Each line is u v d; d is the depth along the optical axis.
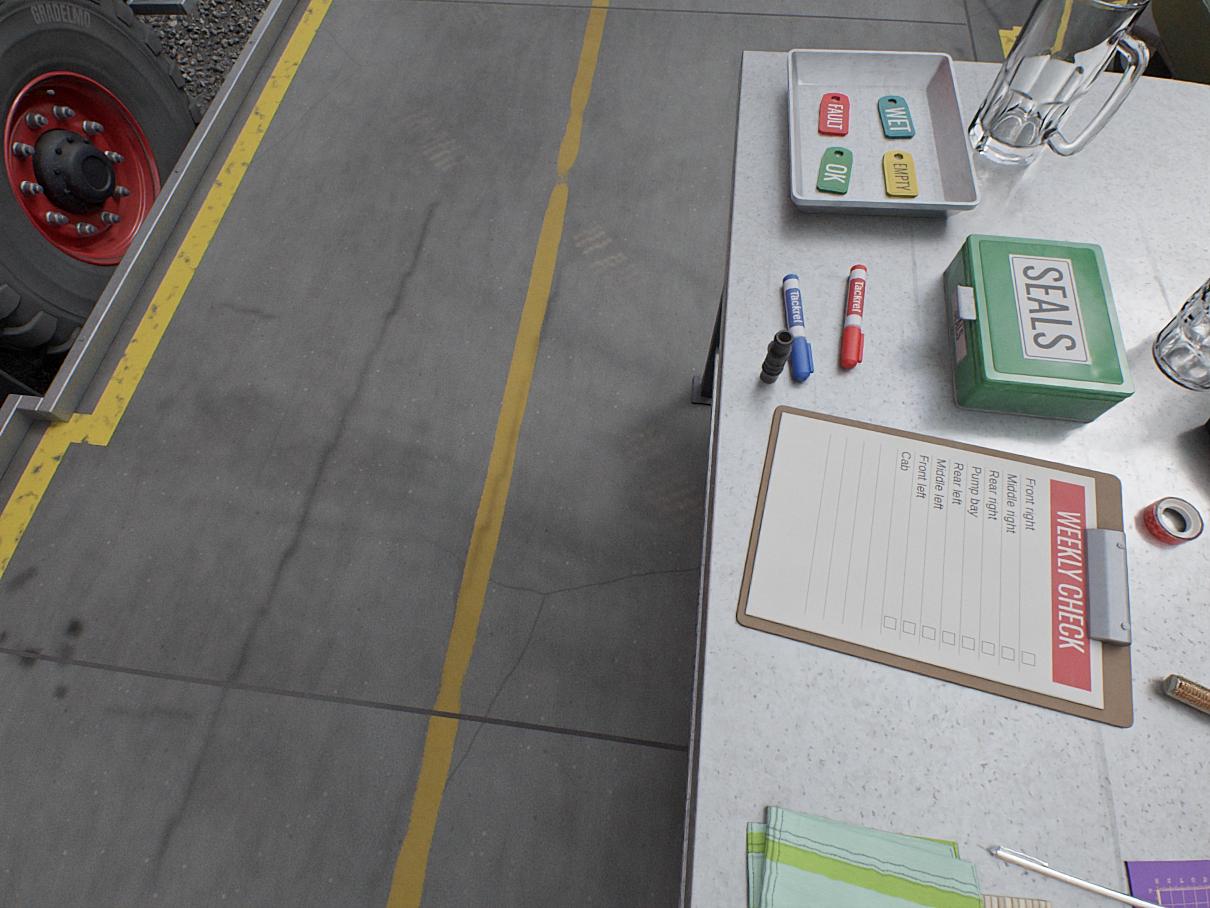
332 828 1.187
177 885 1.156
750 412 0.620
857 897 0.442
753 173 0.755
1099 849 0.459
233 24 3.064
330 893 1.144
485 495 1.458
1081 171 0.737
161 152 2.118
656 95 2.013
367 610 1.356
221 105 1.977
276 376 1.616
